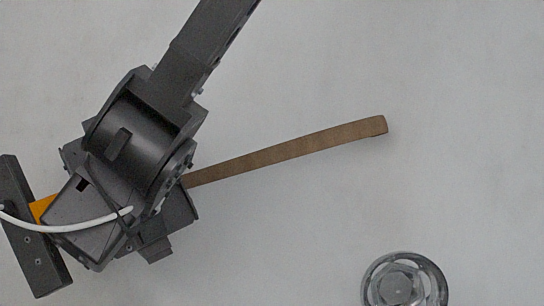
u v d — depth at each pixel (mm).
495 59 1005
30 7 1010
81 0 1010
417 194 997
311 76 1005
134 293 991
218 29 723
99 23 1009
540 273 991
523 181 997
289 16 1009
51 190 997
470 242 993
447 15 1008
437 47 1006
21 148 1000
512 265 992
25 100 1003
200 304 990
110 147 738
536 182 997
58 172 999
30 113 1003
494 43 1007
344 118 1002
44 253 847
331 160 999
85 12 1009
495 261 992
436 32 1007
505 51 1006
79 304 990
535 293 990
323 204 996
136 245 911
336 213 995
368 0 1010
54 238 821
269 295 990
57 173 999
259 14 1009
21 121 1002
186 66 733
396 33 1007
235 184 998
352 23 1008
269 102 1003
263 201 996
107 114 742
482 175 998
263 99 1003
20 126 1002
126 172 750
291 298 990
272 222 995
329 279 991
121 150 742
